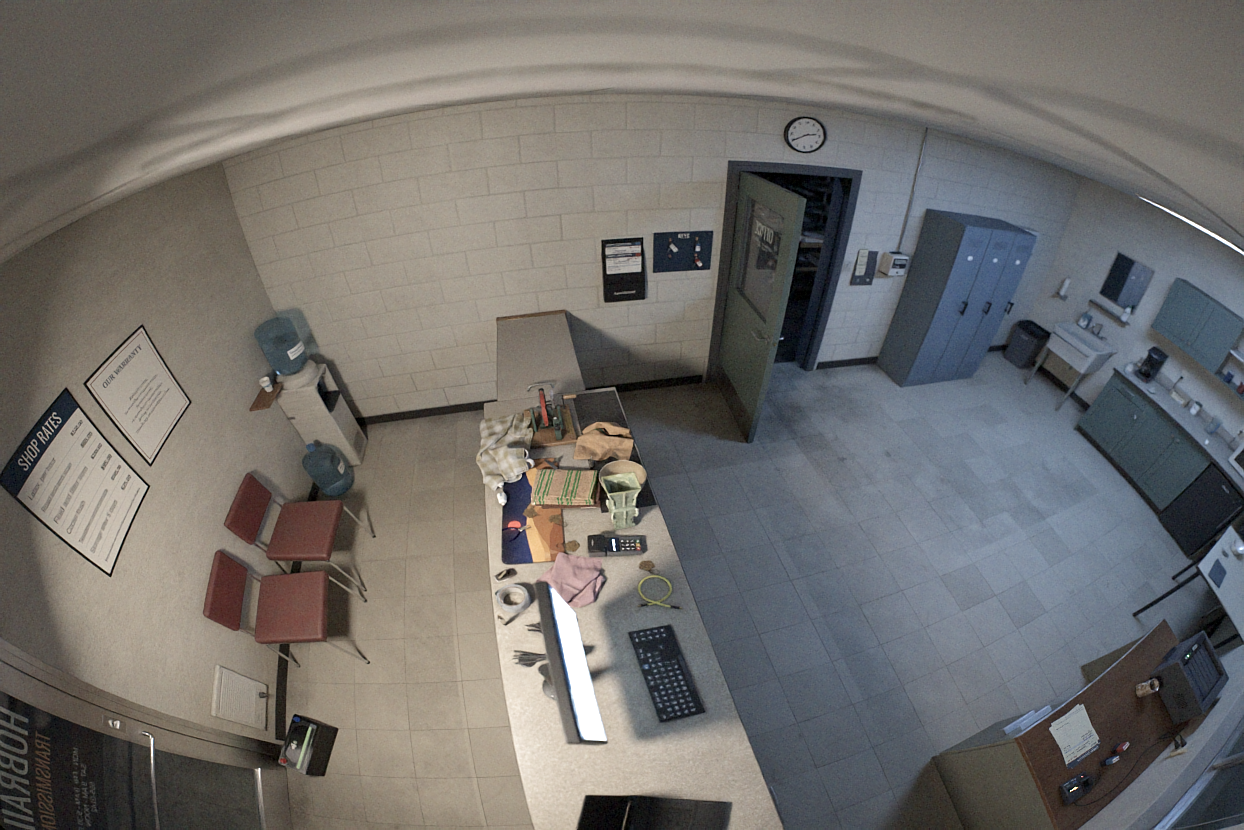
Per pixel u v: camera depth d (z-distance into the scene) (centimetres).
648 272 320.6
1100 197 291.2
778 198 232.8
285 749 139.8
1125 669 115.8
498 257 288.4
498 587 158.2
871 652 212.9
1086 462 319.8
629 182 268.6
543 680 129.5
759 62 35.1
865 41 17.1
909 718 177.3
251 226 222.0
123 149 16.8
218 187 187.0
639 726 117.6
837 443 347.7
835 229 326.0
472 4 11.9
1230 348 185.2
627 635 144.4
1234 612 112.2
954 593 237.1
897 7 9.7
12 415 65.0
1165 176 27.7
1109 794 67.8
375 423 363.8
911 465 327.0
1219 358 198.0
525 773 102.7
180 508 153.9
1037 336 403.1
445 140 222.9
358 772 149.6
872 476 319.3
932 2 8.1
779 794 152.1
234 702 133.1
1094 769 81.9
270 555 205.4
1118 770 75.8
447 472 322.9
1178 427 235.7
